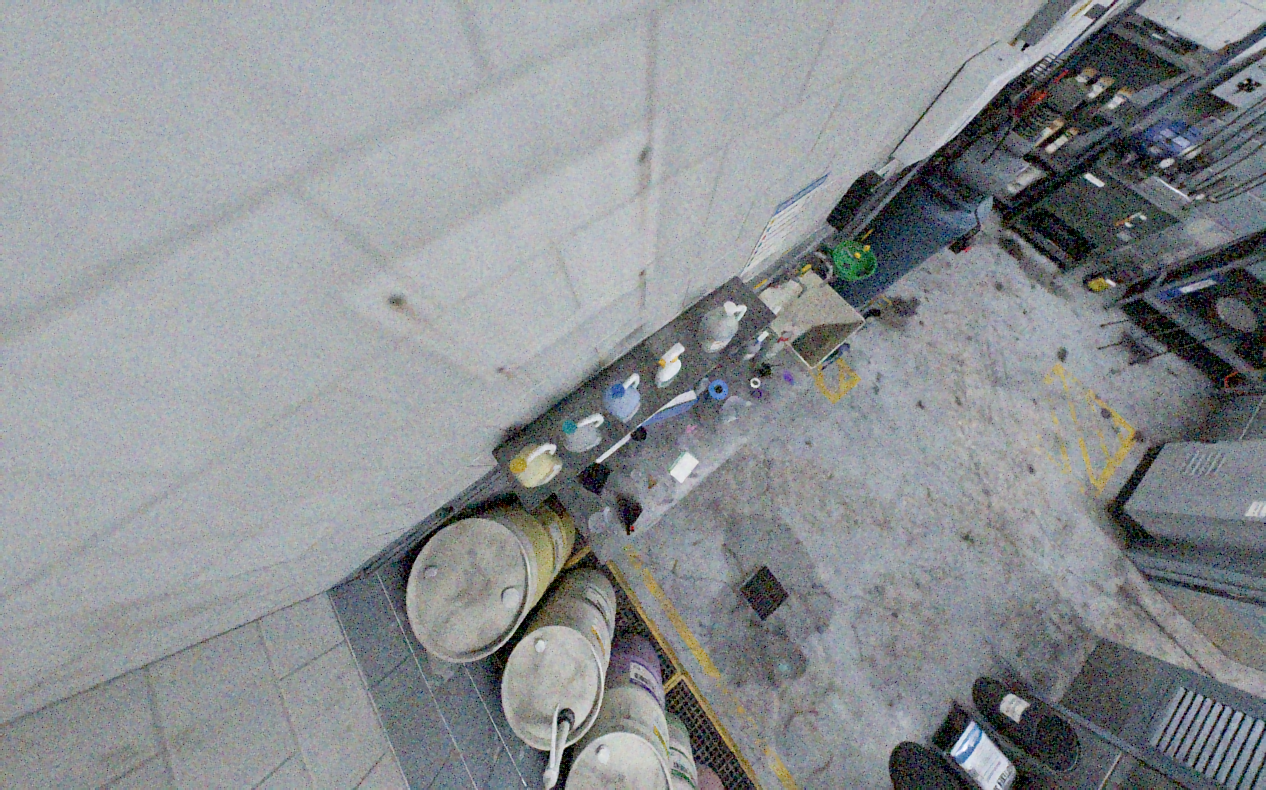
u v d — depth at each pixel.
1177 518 1.873
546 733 1.168
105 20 0.131
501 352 0.572
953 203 1.518
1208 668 1.885
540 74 0.261
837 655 1.938
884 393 2.464
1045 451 2.318
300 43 0.170
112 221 0.175
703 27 0.316
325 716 0.805
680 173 0.489
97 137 0.151
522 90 0.262
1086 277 2.805
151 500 0.338
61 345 0.199
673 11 0.286
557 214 0.398
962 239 1.594
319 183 0.225
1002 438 2.351
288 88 0.180
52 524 0.283
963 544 2.127
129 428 0.265
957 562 2.093
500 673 1.409
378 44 0.190
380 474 0.633
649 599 2.043
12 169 0.142
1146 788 1.344
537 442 0.979
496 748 1.157
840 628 1.984
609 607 1.668
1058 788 1.508
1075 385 2.480
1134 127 2.309
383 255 0.298
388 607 1.154
